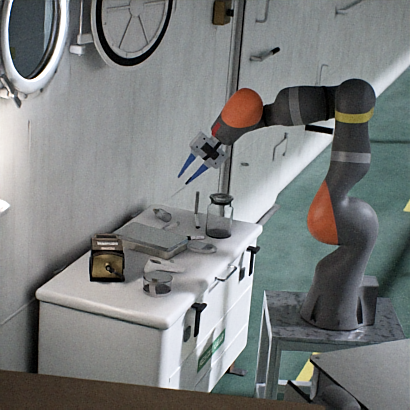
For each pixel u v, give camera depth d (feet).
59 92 12.046
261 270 18.262
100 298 12.031
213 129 12.559
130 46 12.701
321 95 12.351
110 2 12.207
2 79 10.549
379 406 8.460
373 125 27.662
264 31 18.479
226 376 14.726
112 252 12.319
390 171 24.071
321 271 12.485
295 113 12.298
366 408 8.431
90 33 12.122
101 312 11.908
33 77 11.440
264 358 13.578
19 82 11.052
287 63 20.266
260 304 16.984
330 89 12.432
